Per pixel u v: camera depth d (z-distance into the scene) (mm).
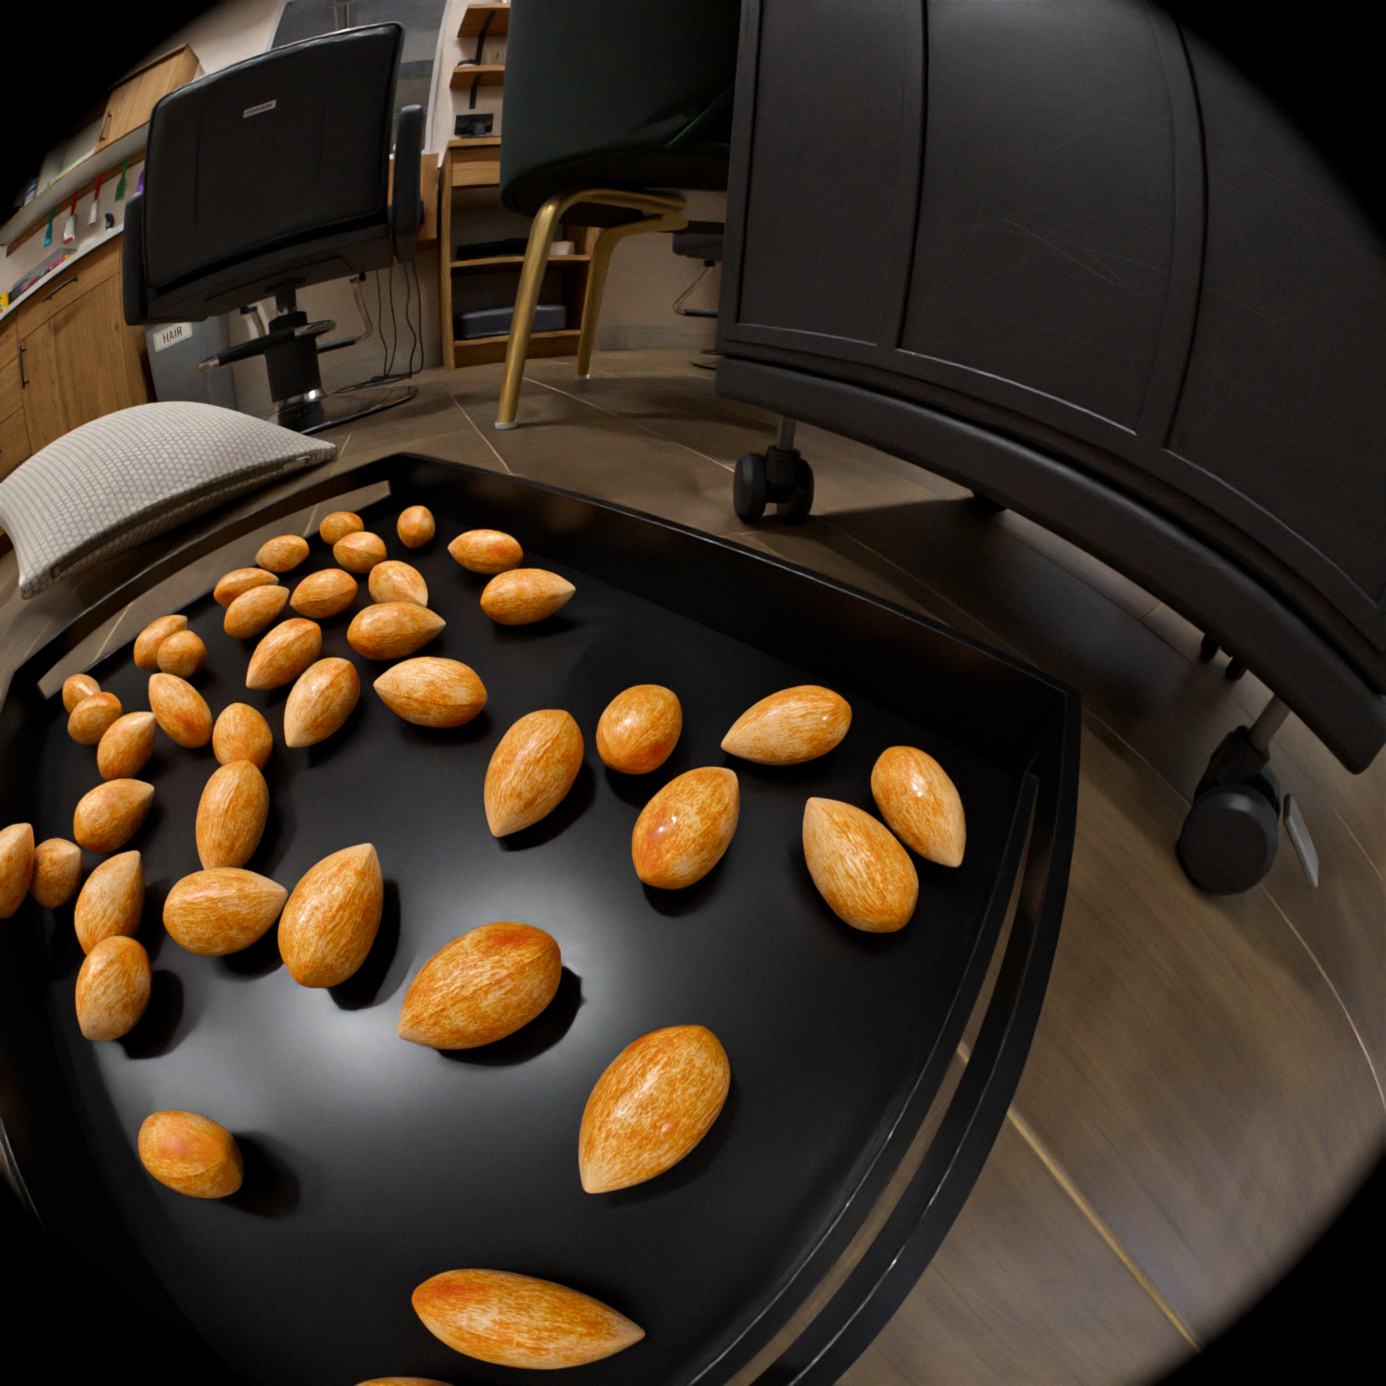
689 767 171
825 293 194
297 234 450
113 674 182
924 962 120
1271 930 108
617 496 382
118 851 108
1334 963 78
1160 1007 101
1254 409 69
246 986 93
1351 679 61
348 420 735
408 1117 80
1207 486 95
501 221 1309
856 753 180
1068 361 121
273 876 121
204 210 286
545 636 223
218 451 356
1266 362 57
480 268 1271
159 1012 75
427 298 1399
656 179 430
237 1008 87
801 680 210
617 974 117
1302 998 76
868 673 196
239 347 491
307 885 100
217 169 237
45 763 123
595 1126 72
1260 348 57
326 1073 83
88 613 162
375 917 109
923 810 136
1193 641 301
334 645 211
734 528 344
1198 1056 82
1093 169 66
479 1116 84
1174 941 119
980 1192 72
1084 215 82
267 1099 71
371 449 542
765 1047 104
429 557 280
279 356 682
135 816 114
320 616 221
